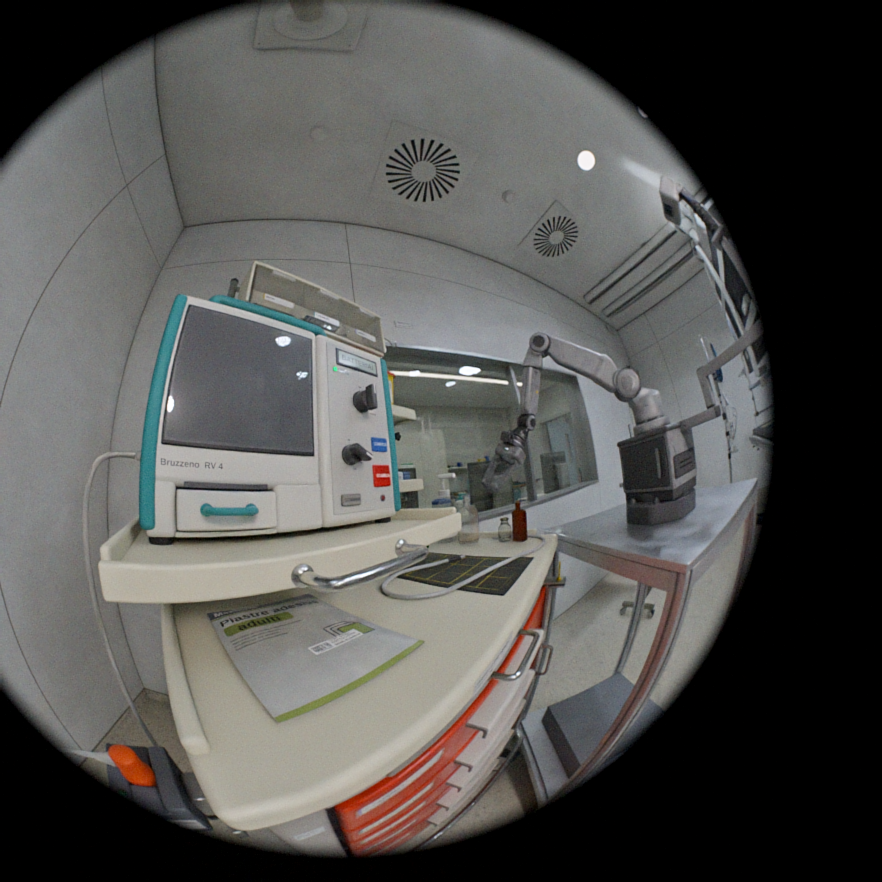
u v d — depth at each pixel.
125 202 0.607
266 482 0.238
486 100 0.437
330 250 1.398
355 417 0.330
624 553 0.229
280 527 0.235
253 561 0.133
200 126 0.598
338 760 0.059
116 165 0.404
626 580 0.936
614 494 1.375
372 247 1.476
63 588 0.397
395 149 0.927
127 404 0.943
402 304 1.360
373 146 0.916
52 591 0.337
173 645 0.150
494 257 1.733
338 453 0.299
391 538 0.204
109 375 0.857
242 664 0.157
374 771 0.050
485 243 1.601
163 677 0.605
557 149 0.557
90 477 0.180
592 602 0.977
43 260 0.306
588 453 1.469
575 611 0.999
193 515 0.182
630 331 2.068
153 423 0.180
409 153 0.945
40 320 0.384
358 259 1.413
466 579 0.335
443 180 1.111
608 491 1.361
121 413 0.926
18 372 0.325
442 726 0.090
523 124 0.501
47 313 0.410
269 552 0.185
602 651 0.482
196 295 1.155
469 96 0.449
